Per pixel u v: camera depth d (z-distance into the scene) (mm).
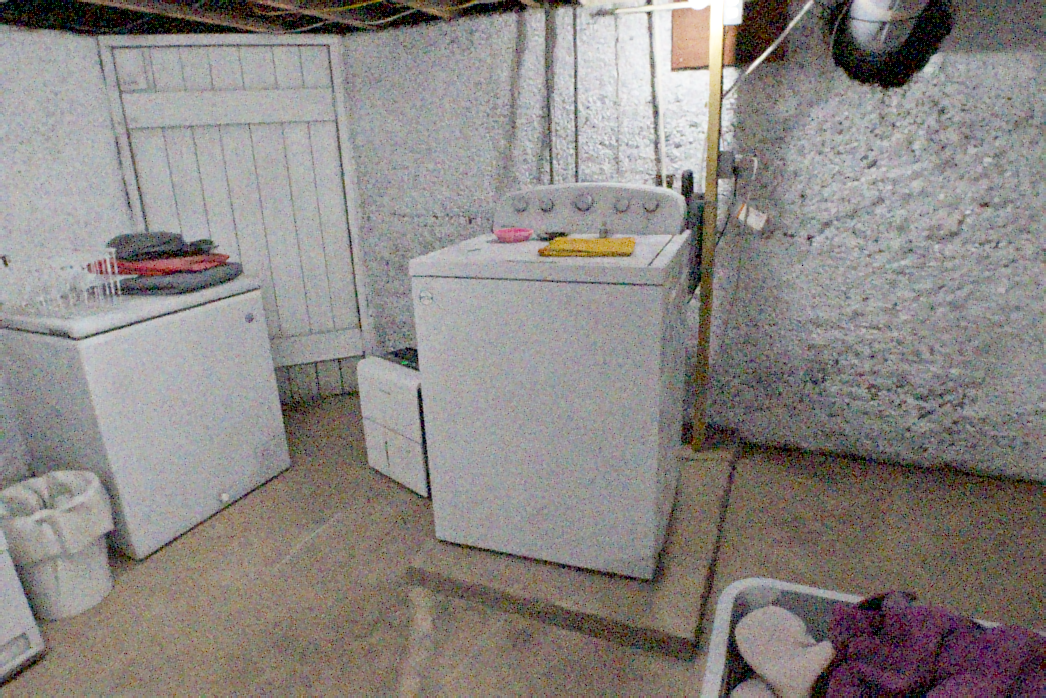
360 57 2861
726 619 1175
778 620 1091
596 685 1498
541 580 1780
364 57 2852
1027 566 1819
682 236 1907
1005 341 2164
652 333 1499
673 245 1744
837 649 1047
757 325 2504
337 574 1940
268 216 2991
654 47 2352
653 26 2331
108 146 2635
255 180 2926
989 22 1918
